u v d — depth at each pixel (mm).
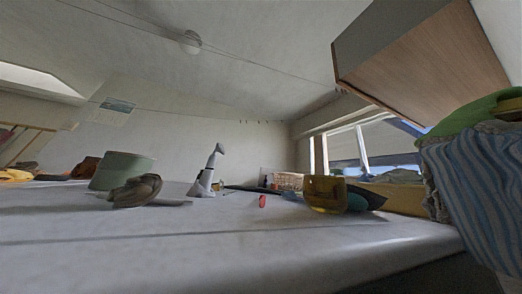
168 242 80
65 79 1717
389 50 429
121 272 54
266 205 234
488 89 538
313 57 1093
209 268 62
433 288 117
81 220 97
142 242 77
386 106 698
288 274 68
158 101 1555
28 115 2201
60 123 2327
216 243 85
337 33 908
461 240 166
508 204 128
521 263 112
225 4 815
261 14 846
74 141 1154
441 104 649
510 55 314
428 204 278
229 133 1805
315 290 70
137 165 247
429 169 290
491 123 234
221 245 83
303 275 71
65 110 2409
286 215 175
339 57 599
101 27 1024
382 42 435
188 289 52
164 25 966
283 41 993
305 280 70
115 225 94
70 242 70
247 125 1972
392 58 453
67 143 1132
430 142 291
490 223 133
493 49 403
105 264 57
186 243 81
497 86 520
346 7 774
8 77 1879
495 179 141
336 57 618
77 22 1005
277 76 1325
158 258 65
